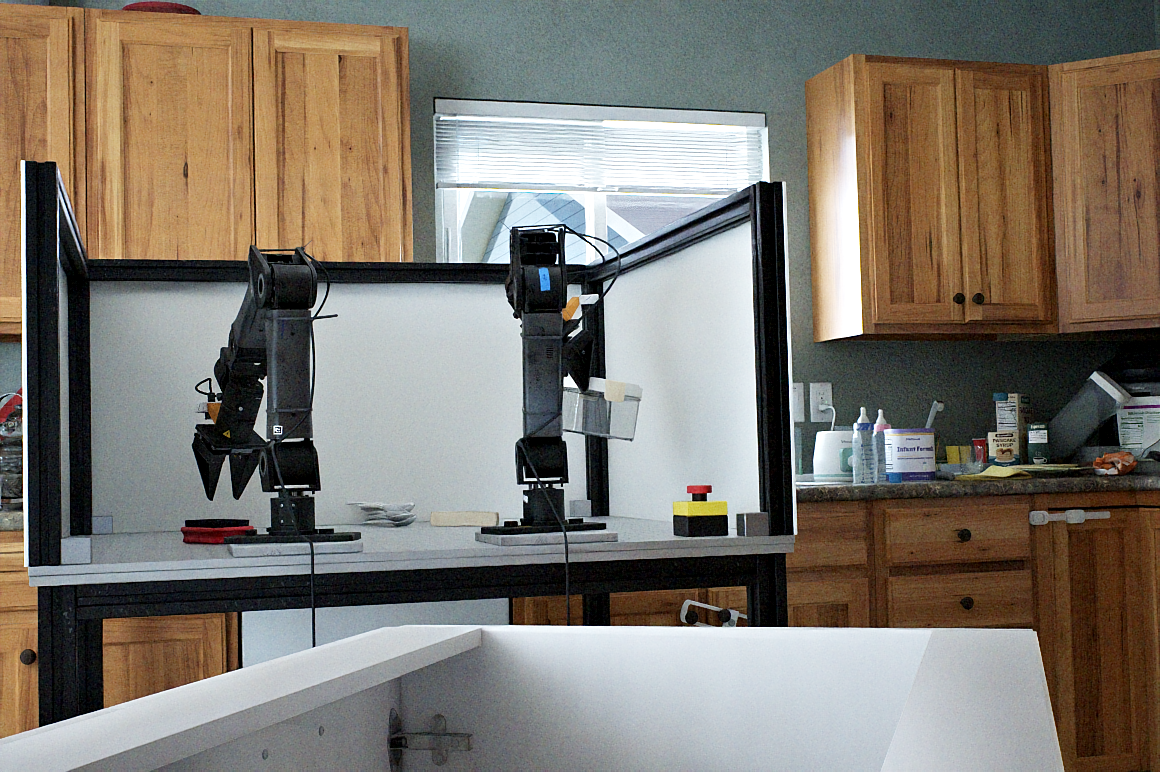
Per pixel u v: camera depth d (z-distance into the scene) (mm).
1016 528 3723
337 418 3120
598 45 4142
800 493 3554
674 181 4210
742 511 2493
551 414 2276
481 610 3340
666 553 2234
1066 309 4157
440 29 4014
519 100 4067
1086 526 3805
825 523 3575
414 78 3986
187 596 2064
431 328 3183
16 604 3044
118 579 2021
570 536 2207
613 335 3184
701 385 2673
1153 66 4047
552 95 4095
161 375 3028
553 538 2200
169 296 3040
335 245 3583
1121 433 4221
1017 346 4476
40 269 2023
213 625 3154
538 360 2274
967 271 4070
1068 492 3774
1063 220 4168
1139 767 3813
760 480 2314
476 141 4059
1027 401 4296
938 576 3659
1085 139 4134
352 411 3129
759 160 4293
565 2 4120
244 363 2473
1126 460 3836
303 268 2207
